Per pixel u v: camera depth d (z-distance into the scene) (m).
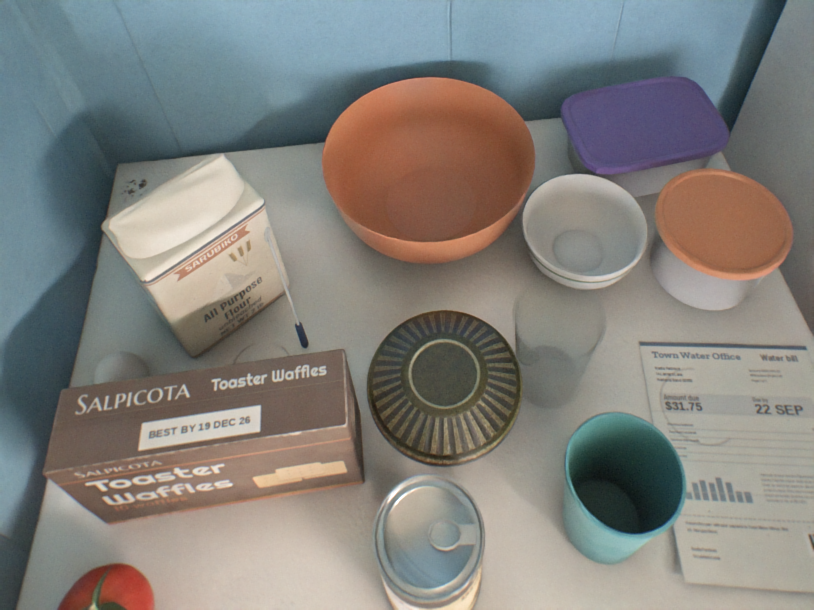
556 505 0.626
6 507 0.636
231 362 0.715
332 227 0.811
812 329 0.791
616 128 0.797
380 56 0.831
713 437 0.656
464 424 0.589
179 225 0.616
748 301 0.740
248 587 0.596
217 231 0.625
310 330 0.733
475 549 0.509
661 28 0.848
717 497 0.624
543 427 0.666
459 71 0.863
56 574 0.608
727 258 0.677
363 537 0.615
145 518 0.628
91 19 0.752
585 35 0.843
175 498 0.599
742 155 0.900
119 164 0.877
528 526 0.616
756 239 0.689
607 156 0.772
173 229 0.614
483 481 0.639
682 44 0.871
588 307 0.740
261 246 0.678
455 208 0.815
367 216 0.797
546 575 0.594
